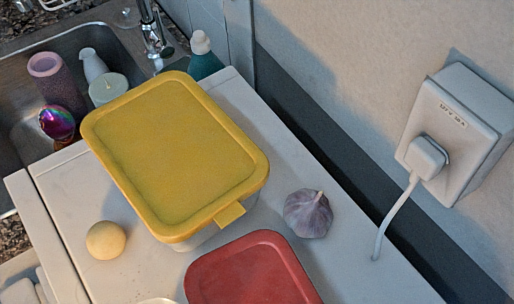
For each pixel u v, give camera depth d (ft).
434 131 1.394
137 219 1.863
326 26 1.864
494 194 1.530
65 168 2.008
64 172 1.997
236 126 1.783
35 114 3.822
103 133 1.802
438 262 2.038
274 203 1.874
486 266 1.763
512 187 1.449
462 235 1.789
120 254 1.788
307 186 1.910
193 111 1.841
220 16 2.690
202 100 1.859
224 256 1.542
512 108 1.265
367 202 2.325
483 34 1.261
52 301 2.575
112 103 1.869
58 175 1.991
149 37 3.160
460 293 2.015
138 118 1.834
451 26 1.337
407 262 1.725
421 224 1.997
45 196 1.940
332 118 2.199
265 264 1.528
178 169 1.700
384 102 1.783
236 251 1.551
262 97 2.831
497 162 1.447
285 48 2.256
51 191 1.950
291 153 1.999
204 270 1.524
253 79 2.747
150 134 1.790
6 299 2.608
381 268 1.715
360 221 1.817
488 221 1.622
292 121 2.620
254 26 2.433
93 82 3.493
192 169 1.697
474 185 1.500
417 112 1.416
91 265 1.770
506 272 1.683
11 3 3.709
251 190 1.649
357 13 1.660
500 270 1.705
